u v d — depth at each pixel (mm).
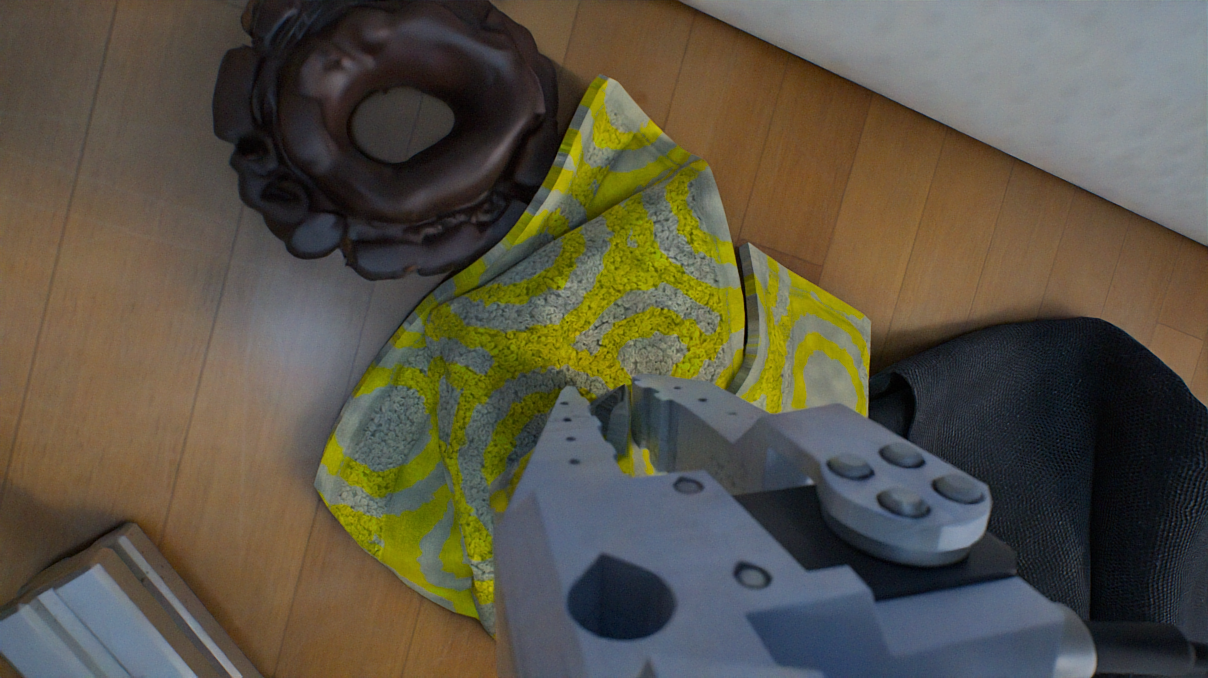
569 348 192
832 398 233
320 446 211
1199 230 287
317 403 209
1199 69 206
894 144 268
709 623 69
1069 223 305
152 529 198
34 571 190
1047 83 213
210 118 190
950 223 282
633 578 79
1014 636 76
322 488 204
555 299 189
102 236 185
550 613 73
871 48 208
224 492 204
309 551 214
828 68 229
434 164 185
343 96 181
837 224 264
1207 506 277
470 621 235
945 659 73
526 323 188
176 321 193
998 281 296
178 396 196
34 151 177
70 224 182
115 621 171
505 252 197
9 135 175
